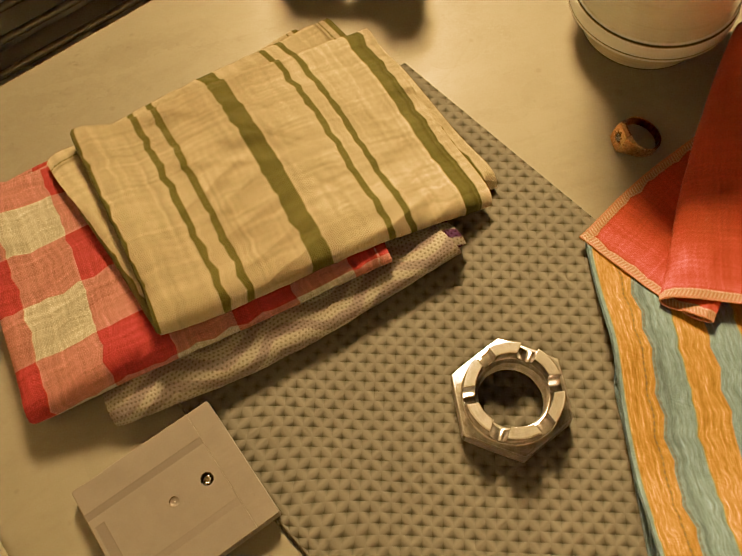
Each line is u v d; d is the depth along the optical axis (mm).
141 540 324
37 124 426
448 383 355
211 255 354
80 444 351
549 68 432
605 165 404
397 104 410
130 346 345
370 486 336
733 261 359
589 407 348
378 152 389
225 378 349
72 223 380
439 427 346
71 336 353
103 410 357
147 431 352
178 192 373
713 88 399
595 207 394
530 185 398
